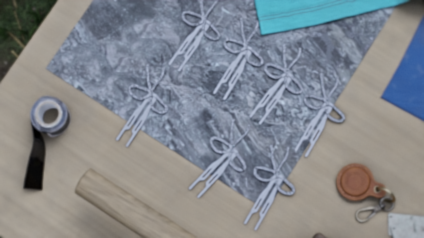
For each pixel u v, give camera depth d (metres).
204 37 1.163
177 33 1.165
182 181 1.132
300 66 1.155
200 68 1.156
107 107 1.149
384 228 1.118
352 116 1.143
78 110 1.150
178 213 1.125
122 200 1.054
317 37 1.161
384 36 1.161
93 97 1.152
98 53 1.162
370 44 1.159
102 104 1.150
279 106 1.146
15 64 1.161
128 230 1.122
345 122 1.142
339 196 1.126
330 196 1.126
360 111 1.144
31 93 1.154
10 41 1.997
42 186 1.132
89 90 1.153
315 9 1.163
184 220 1.124
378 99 1.147
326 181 1.130
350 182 1.119
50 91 1.155
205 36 1.164
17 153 1.141
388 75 1.152
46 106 1.136
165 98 1.150
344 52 1.157
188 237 1.051
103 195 1.053
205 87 1.152
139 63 1.158
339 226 1.120
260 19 1.160
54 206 1.129
